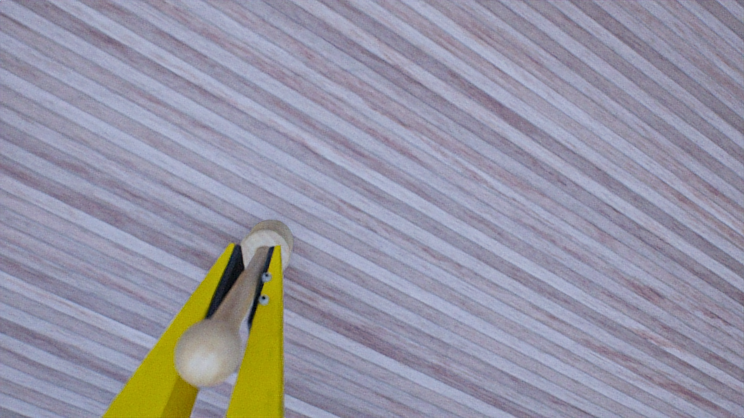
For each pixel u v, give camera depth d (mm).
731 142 206
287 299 183
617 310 209
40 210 162
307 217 179
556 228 198
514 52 183
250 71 167
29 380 171
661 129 199
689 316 217
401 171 182
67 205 164
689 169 205
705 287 216
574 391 212
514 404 208
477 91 183
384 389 196
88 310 170
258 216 176
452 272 193
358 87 174
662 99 197
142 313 174
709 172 207
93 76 159
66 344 171
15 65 154
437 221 188
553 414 212
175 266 173
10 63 154
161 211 169
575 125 192
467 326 198
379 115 177
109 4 156
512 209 193
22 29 153
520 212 194
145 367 88
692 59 196
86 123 161
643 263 208
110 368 175
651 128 198
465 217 190
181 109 165
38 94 157
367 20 171
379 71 175
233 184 172
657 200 204
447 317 196
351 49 172
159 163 167
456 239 191
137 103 162
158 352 91
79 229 166
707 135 203
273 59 168
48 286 167
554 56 186
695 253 212
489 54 181
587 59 188
